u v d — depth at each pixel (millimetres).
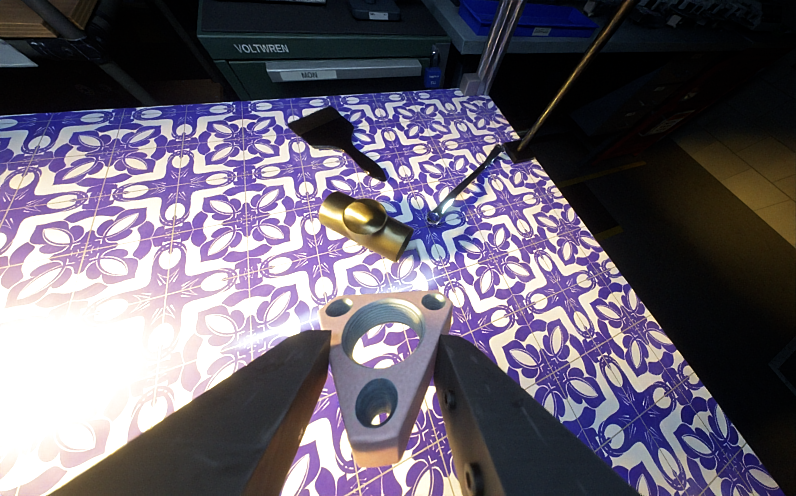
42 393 190
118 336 216
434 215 332
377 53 493
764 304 1443
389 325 259
